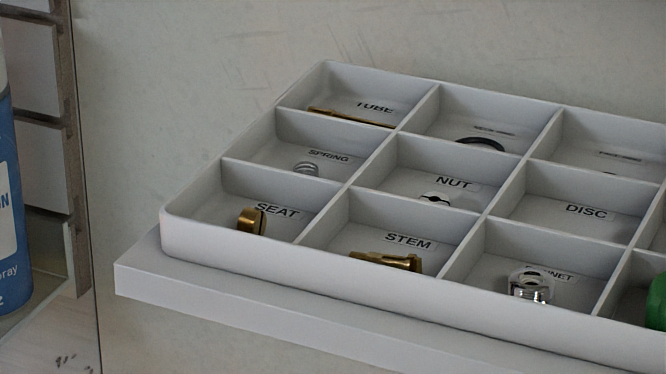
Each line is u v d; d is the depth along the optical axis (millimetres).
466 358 730
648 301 719
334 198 806
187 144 1060
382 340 746
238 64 1012
